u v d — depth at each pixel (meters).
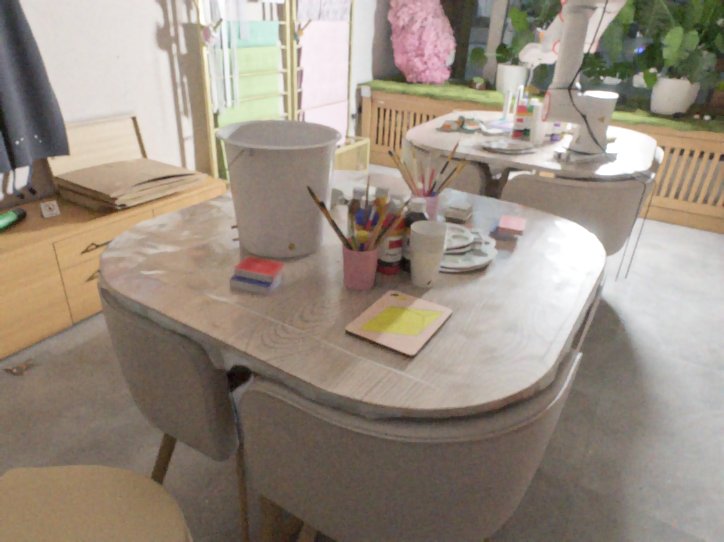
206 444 1.076
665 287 2.794
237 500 1.491
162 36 2.725
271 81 3.352
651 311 2.560
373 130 4.563
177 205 2.530
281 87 3.638
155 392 1.079
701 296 2.723
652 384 2.053
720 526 1.502
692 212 3.560
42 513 0.937
